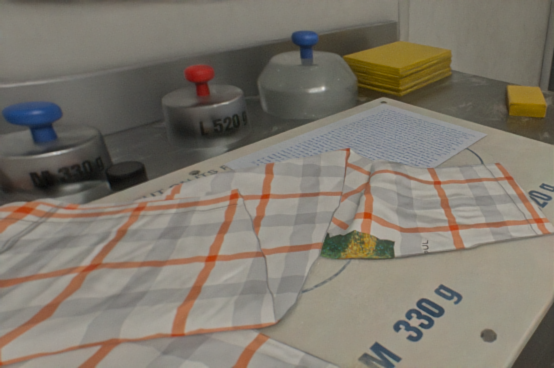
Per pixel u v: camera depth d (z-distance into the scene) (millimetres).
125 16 655
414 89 902
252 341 324
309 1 909
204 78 631
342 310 357
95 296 352
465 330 343
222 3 766
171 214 457
